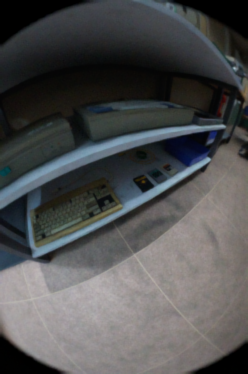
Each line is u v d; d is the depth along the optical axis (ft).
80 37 0.298
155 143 2.572
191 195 2.207
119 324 0.822
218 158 3.270
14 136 0.575
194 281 1.177
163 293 1.124
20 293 0.816
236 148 4.261
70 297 1.028
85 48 0.542
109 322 0.837
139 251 1.549
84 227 1.279
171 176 1.847
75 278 1.234
